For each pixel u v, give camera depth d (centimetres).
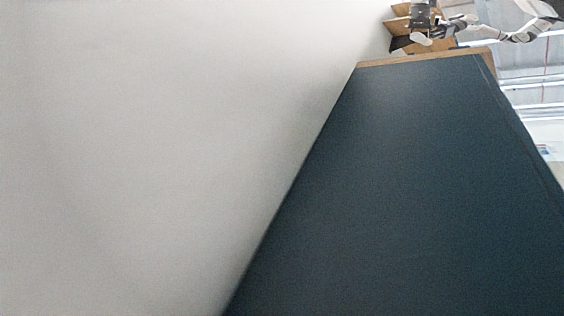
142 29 21.3
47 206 13.7
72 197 14.5
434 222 21.4
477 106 35.0
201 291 18.1
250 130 26.9
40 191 13.6
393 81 47.4
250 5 34.6
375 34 85.5
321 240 22.1
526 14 429.1
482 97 36.7
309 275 19.7
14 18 15.2
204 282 18.5
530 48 510.4
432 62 51.7
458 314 15.8
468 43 378.1
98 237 14.8
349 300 17.7
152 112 19.6
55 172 14.3
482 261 18.1
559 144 630.7
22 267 12.3
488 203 22.0
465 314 15.8
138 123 18.6
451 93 39.4
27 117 14.2
